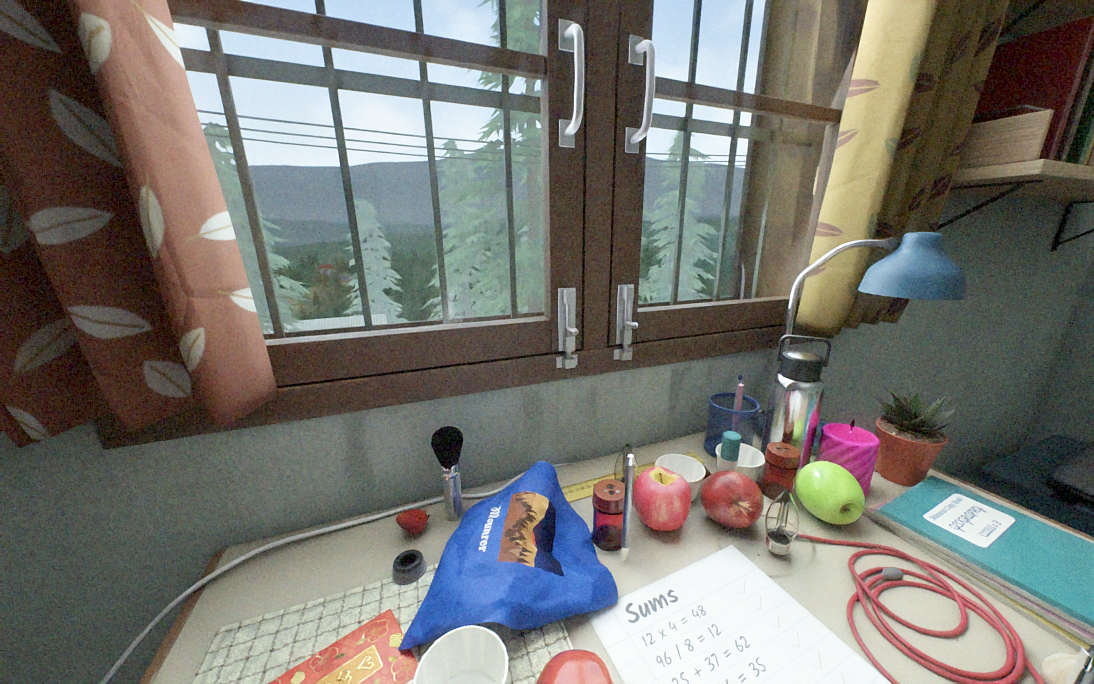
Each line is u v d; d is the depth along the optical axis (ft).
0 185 1.000
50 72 0.931
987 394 4.108
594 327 1.981
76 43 0.980
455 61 1.466
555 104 1.620
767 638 1.212
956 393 3.821
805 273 2.199
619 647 1.186
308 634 1.212
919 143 2.146
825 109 2.210
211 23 1.200
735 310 2.333
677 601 1.336
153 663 1.147
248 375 1.281
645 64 1.723
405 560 1.450
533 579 1.236
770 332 2.502
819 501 1.627
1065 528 1.670
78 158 0.986
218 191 1.185
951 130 2.161
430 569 1.448
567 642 1.188
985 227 3.220
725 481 1.619
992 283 3.516
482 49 1.480
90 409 1.215
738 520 1.579
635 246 1.948
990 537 1.534
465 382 1.790
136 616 1.545
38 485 1.323
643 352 2.145
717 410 2.332
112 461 1.384
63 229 0.965
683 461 1.977
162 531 1.502
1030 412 4.728
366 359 1.599
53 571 1.403
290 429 1.582
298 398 1.538
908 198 2.227
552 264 1.802
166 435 1.403
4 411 1.041
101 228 1.042
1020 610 1.288
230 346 1.206
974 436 4.267
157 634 1.592
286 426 1.573
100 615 1.496
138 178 0.932
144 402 1.178
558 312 1.876
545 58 1.577
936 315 3.289
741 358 2.502
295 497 1.660
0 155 0.871
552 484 1.612
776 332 2.525
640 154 1.827
